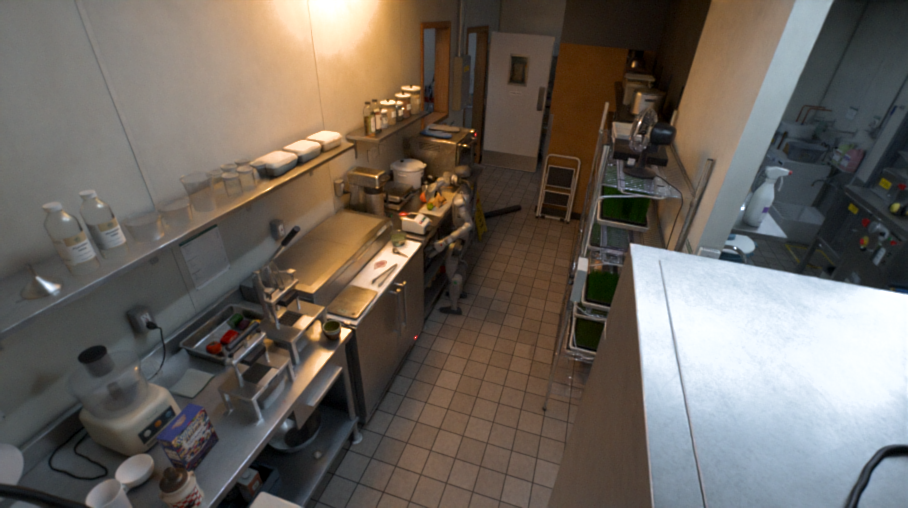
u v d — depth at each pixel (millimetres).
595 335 2543
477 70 6138
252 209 2188
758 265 4549
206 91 1783
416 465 2381
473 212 4311
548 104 6580
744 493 346
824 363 486
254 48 1985
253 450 1489
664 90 3242
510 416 2705
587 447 719
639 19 4011
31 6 1169
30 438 1386
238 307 2068
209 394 1684
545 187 5183
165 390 1509
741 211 1845
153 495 1335
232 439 1521
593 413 733
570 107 4616
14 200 1229
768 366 477
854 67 5101
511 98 6179
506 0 6220
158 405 1461
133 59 1474
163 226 1562
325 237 2535
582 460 743
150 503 1314
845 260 3445
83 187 1402
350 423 2375
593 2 4051
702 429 399
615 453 500
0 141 1169
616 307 728
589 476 639
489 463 2416
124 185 1532
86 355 1315
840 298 605
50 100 1266
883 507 339
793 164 5193
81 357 1307
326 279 2167
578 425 904
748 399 433
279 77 2183
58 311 1402
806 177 5222
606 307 2262
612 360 657
